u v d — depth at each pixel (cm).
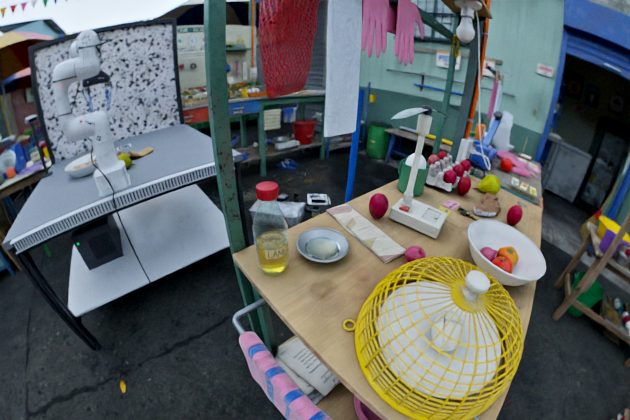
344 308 33.5
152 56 119.9
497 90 109.5
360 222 51.4
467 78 72.7
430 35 214.8
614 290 104.4
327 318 32.0
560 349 80.6
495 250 39.0
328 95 37.9
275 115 223.1
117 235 108.5
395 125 303.6
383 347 22.8
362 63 302.2
